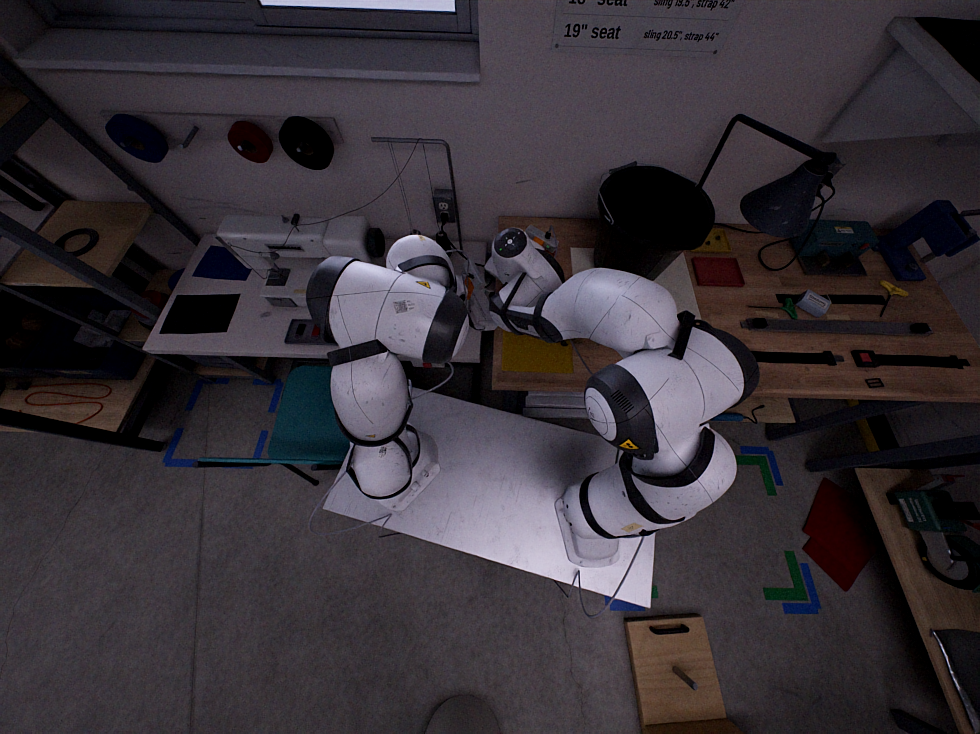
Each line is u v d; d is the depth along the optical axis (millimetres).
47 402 1620
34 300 1172
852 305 1145
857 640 1474
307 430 1369
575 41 812
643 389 368
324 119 979
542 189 1193
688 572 1571
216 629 1444
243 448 1767
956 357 1065
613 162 1095
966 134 942
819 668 1431
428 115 976
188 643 1422
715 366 381
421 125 1002
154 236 1441
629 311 402
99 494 1659
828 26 779
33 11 879
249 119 980
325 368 1486
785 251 1243
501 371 1014
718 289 1162
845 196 1191
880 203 1214
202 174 1165
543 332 561
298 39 909
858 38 797
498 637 1454
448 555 1581
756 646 1459
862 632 1487
